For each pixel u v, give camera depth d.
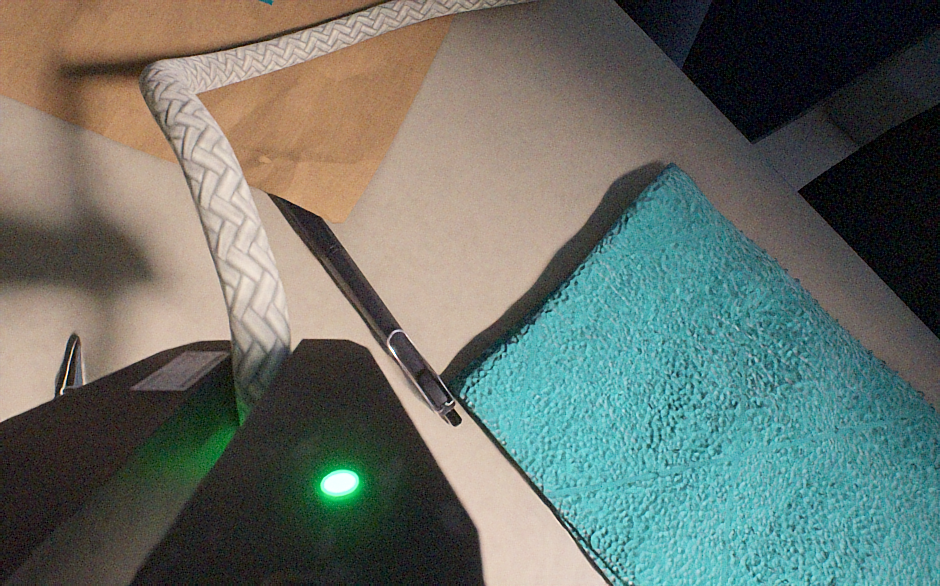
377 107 0.225
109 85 0.221
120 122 0.217
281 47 0.204
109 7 0.228
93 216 0.210
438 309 0.210
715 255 0.209
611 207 0.223
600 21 0.242
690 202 0.213
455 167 0.223
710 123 0.234
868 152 0.404
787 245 0.224
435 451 0.199
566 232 0.220
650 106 0.234
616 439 0.193
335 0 0.235
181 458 0.078
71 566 0.055
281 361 0.096
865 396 0.205
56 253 0.206
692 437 0.194
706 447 0.193
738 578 0.186
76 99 0.218
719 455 0.193
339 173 0.212
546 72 0.235
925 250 0.411
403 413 0.077
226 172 0.102
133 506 0.066
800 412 0.198
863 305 0.220
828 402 0.201
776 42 0.488
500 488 0.197
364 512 0.056
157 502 0.072
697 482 0.192
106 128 0.216
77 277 0.205
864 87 1.155
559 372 0.194
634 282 0.205
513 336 0.199
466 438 0.200
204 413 0.086
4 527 0.053
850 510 0.194
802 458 0.196
